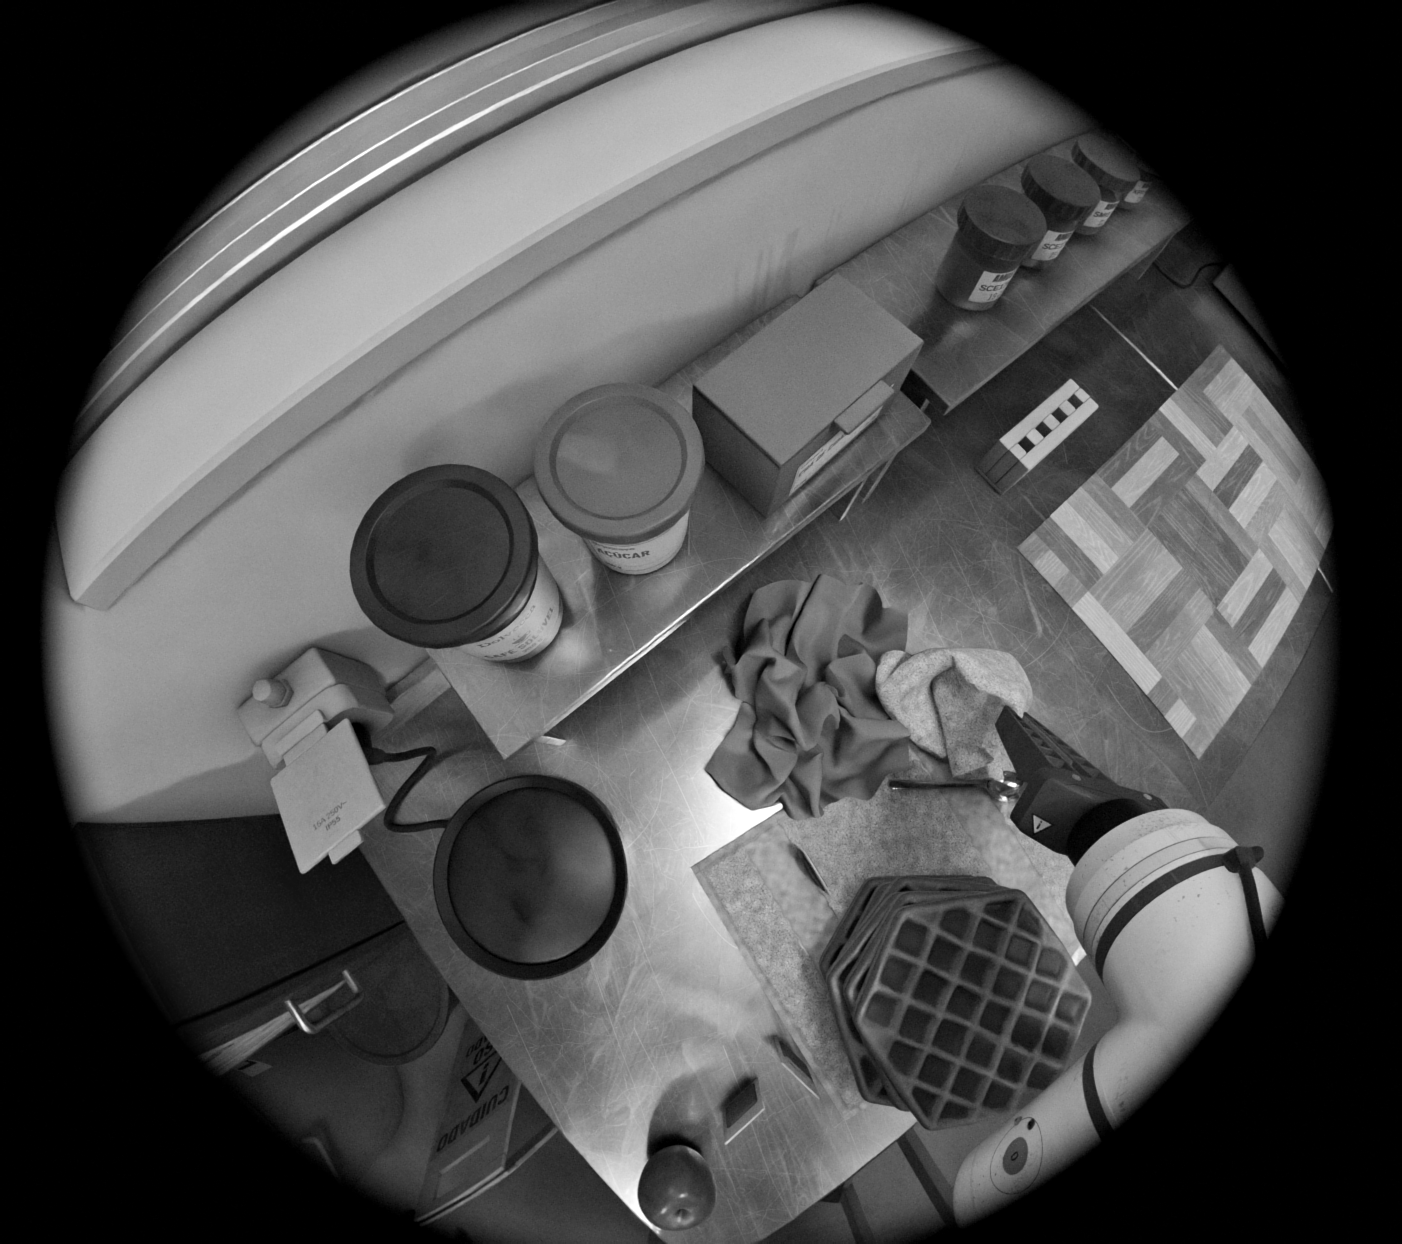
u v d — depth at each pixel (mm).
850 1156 457
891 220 432
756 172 299
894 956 406
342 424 257
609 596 372
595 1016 490
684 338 389
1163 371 646
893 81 290
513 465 376
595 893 500
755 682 544
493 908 497
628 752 544
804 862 490
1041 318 424
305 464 260
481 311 257
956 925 415
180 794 389
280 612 327
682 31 269
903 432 398
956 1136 1199
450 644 254
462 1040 1189
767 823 525
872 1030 390
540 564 299
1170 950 211
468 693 358
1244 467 613
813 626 542
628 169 252
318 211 236
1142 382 641
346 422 258
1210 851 234
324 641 382
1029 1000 395
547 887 501
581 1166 1196
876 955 415
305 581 323
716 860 518
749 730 539
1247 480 609
